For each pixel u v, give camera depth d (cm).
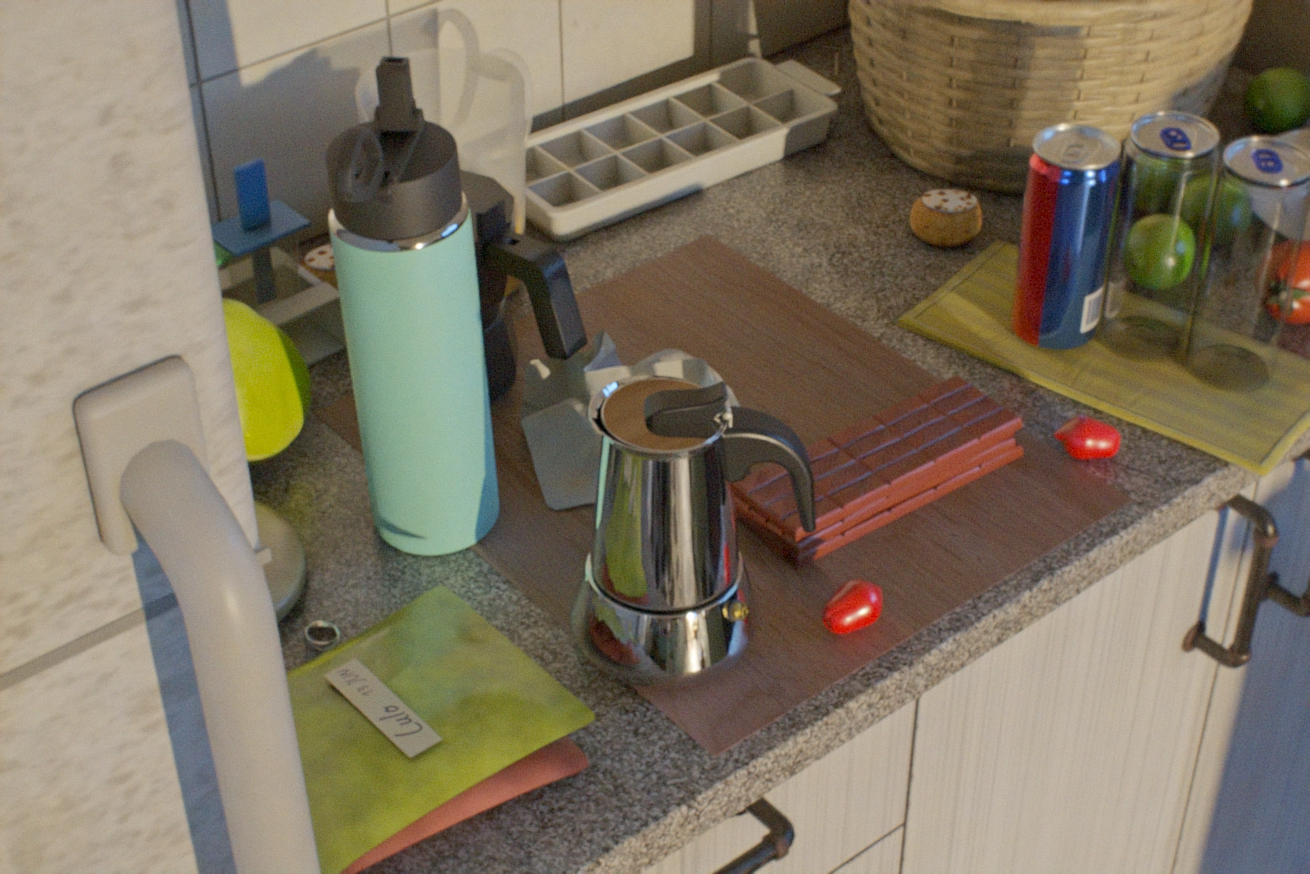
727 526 110.7
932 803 134.4
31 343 60.2
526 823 106.9
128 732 70.0
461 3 150.0
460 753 106.0
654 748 111.0
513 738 107.1
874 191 156.5
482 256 127.1
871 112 161.7
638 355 139.6
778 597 120.4
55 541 64.2
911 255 149.4
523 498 127.7
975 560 122.9
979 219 149.8
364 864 103.4
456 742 106.4
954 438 127.3
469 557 123.4
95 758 69.6
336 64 145.4
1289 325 142.2
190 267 62.6
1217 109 166.3
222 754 66.1
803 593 120.7
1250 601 141.5
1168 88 150.8
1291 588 155.6
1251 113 161.1
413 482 119.8
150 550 66.8
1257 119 160.9
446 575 122.2
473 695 109.1
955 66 149.0
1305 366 137.9
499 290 130.8
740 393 136.2
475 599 120.5
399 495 120.7
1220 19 150.0
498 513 126.6
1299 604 150.0
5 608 64.1
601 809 107.6
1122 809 154.8
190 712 71.5
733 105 163.3
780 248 150.2
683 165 153.3
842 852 129.7
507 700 109.1
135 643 68.3
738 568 114.3
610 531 110.1
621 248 150.4
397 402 116.2
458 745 106.3
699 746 111.1
